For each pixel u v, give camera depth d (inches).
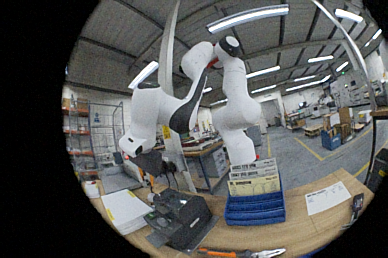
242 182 10.54
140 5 36.53
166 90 20.88
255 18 56.08
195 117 12.65
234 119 15.06
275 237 3.90
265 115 427.64
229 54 18.44
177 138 20.46
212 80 251.37
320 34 113.06
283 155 99.97
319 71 295.79
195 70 14.48
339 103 211.28
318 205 5.52
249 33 120.60
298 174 55.25
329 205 4.33
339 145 57.50
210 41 124.04
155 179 81.98
